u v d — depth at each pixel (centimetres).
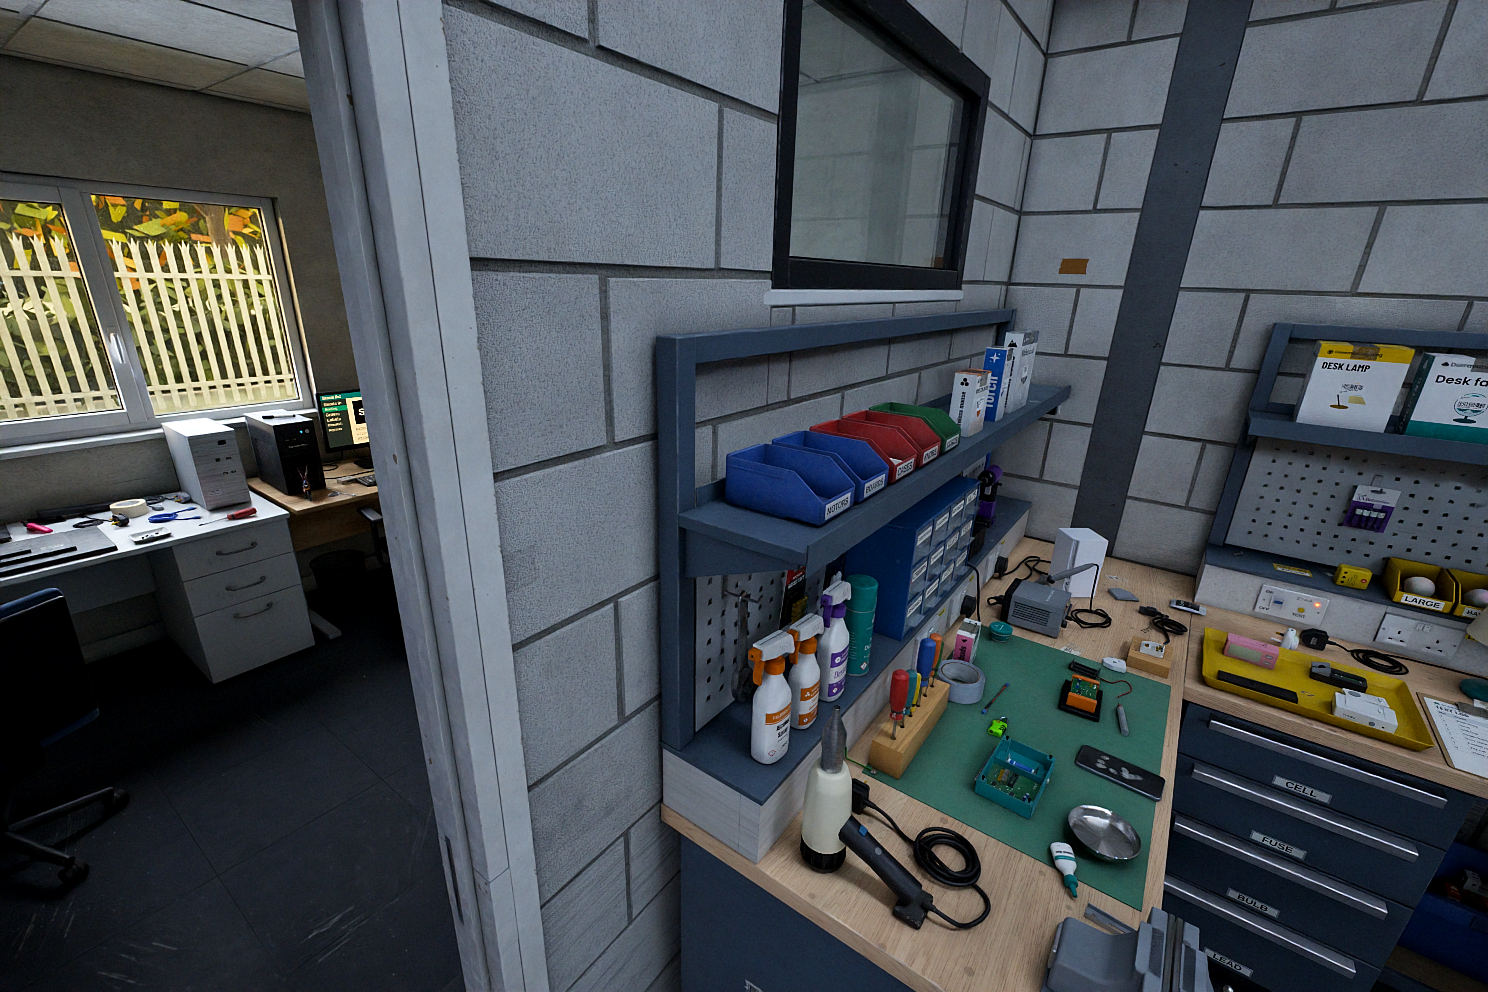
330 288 340.7
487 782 78.2
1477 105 150.3
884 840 107.3
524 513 75.1
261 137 303.1
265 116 302.5
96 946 174.2
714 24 82.1
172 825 211.9
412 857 203.2
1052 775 122.4
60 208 262.7
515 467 72.7
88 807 217.8
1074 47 192.2
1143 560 217.5
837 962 99.1
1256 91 171.5
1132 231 195.6
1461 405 148.4
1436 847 135.1
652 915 120.5
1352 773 137.2
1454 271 159.1
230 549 271.8
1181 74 179.6
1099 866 103.5
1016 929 93.2
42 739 185.9
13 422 263.9
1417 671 160.6
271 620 291.0
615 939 112.7
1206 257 186.8
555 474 77.6
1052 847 104.6
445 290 60.2
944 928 93.0
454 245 60.0
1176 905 170.5
